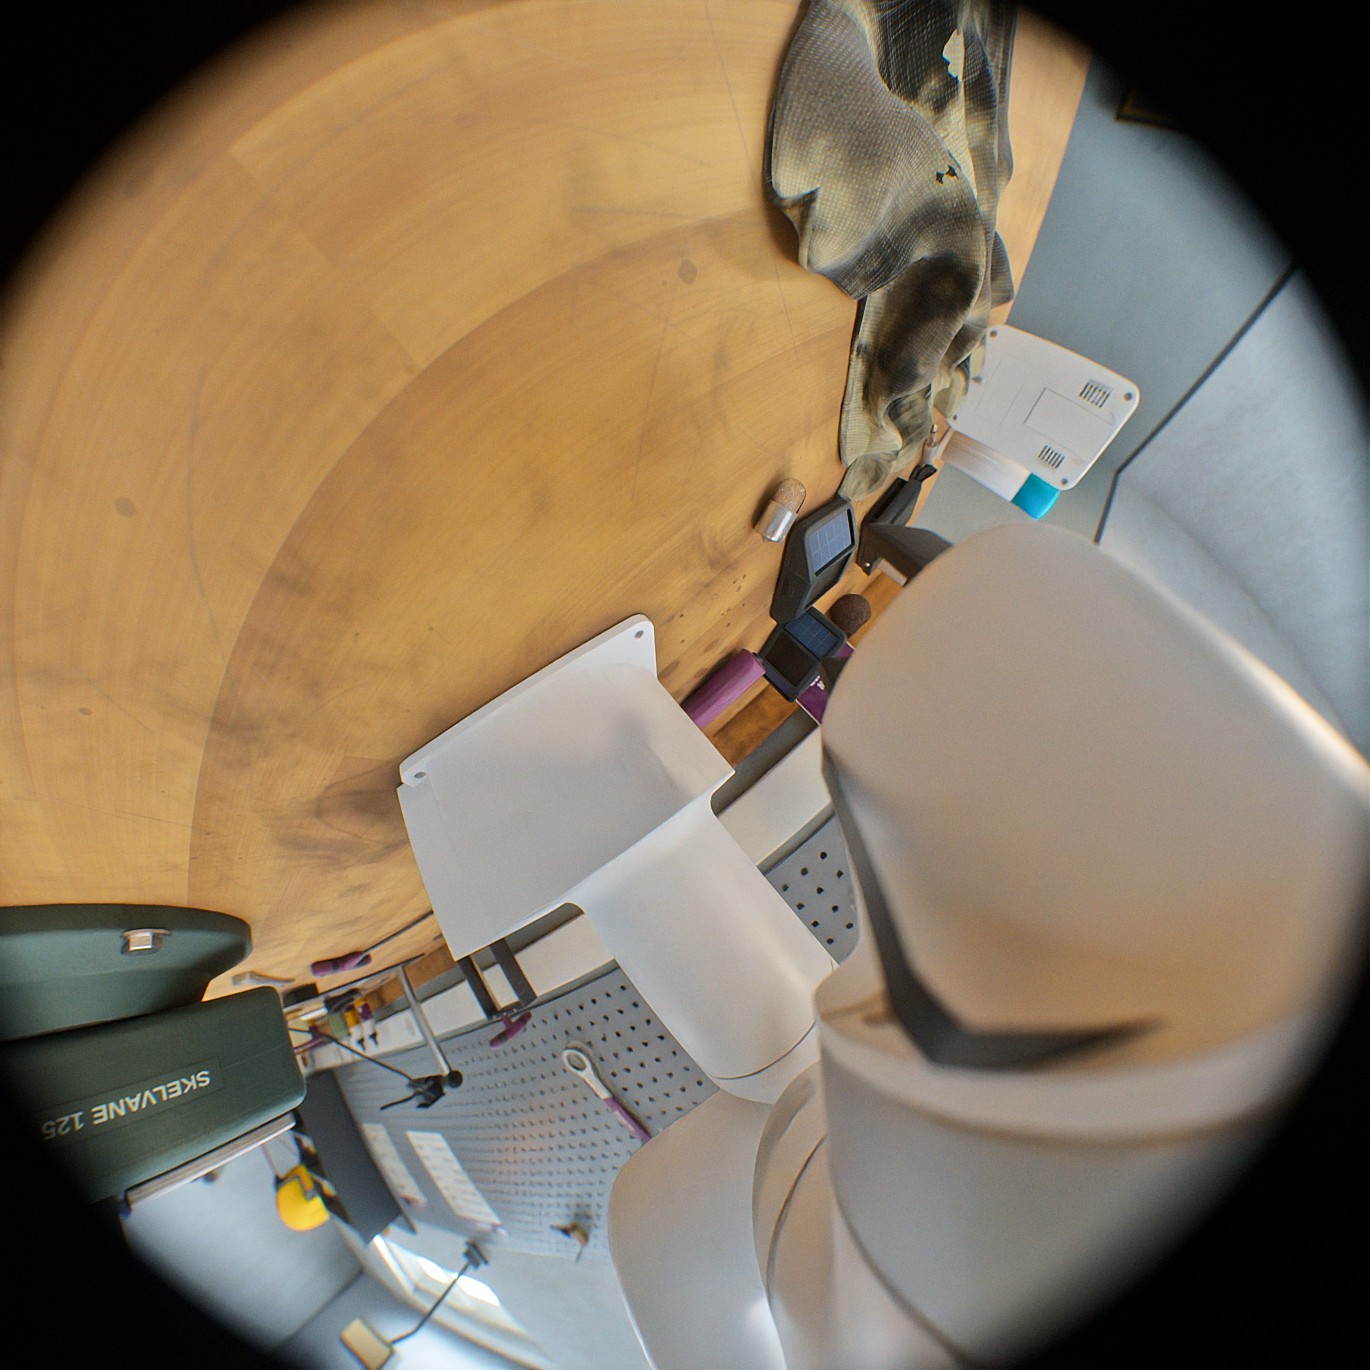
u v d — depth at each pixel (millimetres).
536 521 72
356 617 55
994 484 181
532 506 68
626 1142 265
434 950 497
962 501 446
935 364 64
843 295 55
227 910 60
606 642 121
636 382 57
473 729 104
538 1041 380
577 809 91
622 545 97
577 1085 342
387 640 65
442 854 90
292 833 73
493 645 92
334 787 78
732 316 52
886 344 69
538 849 84
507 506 64
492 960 477
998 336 92
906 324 57
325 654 54
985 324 55
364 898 142
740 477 104
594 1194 216
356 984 307
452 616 75
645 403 63
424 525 53
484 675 98
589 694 116
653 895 95
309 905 104
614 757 101
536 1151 278
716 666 243
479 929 77
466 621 79
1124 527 276
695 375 63
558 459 63
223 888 55
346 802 86
